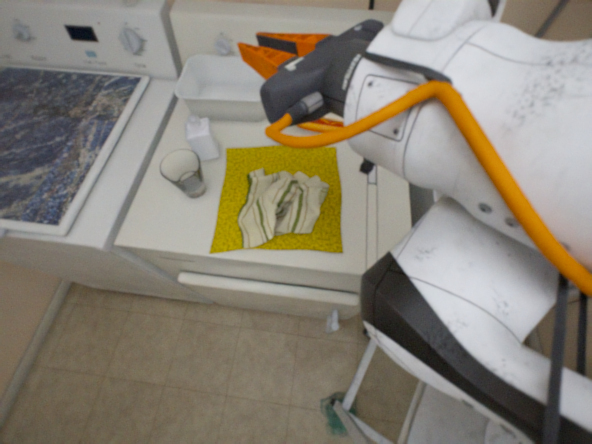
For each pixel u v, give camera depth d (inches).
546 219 4.16
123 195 26.46
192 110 29.30
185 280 30.11
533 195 4.12
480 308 5.74
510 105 4.19
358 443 28.17
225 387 50.17
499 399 4.69
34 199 25.37
